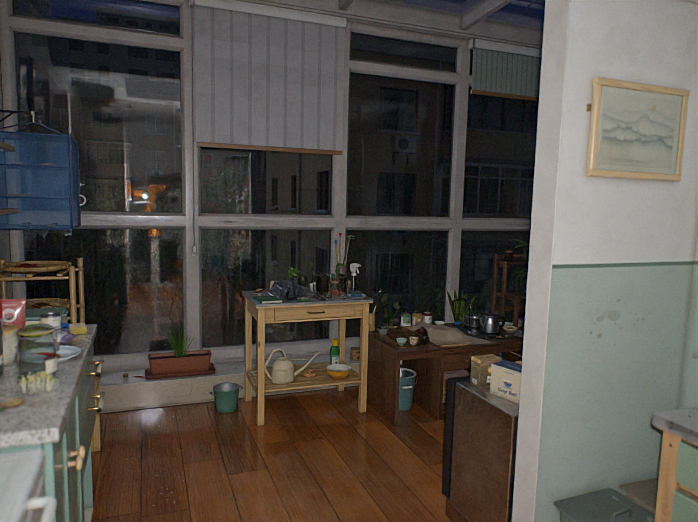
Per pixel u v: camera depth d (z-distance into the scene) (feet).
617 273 5.838
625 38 5.490
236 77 11.931
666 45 5.702
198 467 8.972
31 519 3.225
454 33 13.398
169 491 8.215
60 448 4.358
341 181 13.362
